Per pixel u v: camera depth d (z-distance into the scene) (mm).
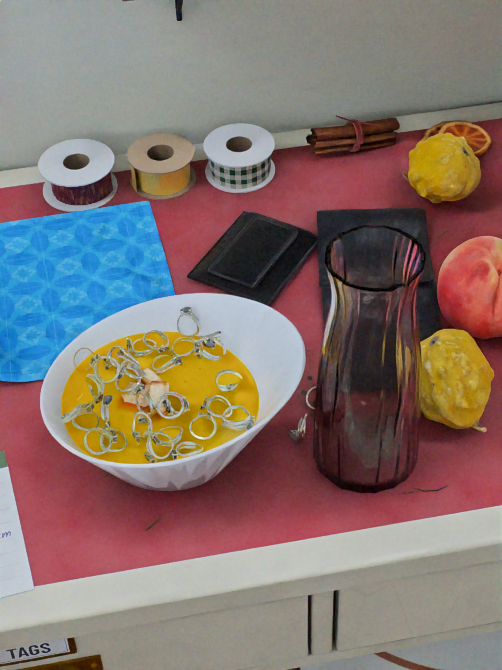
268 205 1218
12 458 1008
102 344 1030
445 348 983
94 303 1127
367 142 1262
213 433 957
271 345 986
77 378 1007
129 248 1177
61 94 1247
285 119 1318
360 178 1243
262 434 1018
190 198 1229
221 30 1231
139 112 1278
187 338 1027
